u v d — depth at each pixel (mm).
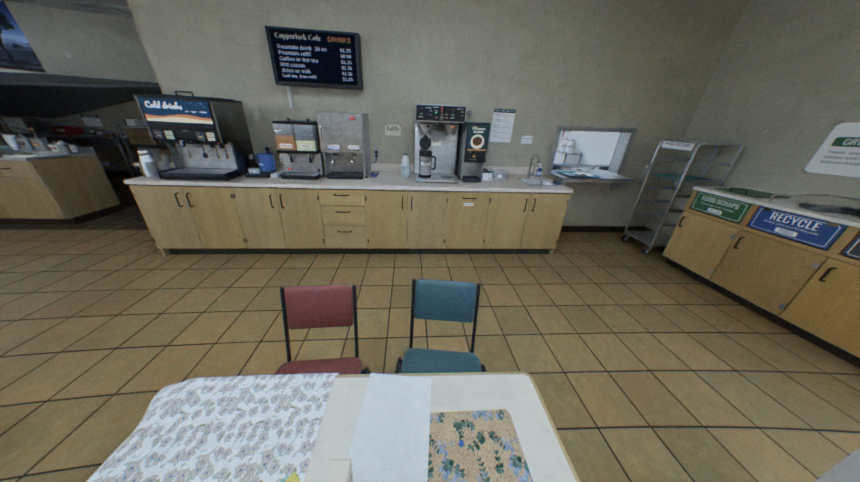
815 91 2347
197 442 675
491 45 2783
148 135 5008
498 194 2690
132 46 4769
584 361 1750
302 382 817
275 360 1675
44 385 1530
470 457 658
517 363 1713
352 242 2808
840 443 1422
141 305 2104
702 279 2674
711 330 2074
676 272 2851
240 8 2538
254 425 709
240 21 2577
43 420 1373
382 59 2771
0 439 1312
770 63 2609
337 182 2614
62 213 3280
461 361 1234
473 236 2873
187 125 2327
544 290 2458
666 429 1396
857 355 1810
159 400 784
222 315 2022
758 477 1253
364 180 2734
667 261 3017
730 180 2861
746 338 2020
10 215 3262
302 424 713
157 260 2706
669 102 3142
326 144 2593
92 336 1828
